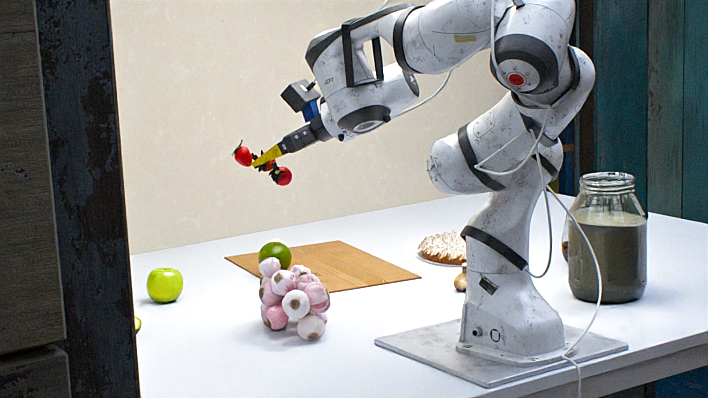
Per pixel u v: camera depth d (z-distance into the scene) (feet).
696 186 14.785
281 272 8.531
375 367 7.910
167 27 10.746
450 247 10.295
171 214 11.035
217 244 11.124
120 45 10.557
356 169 11.940
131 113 10.701
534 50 6.763
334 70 7.815
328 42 7.811
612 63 13.862
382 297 9.352
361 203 12.028
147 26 10.653
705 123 14.696
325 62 7.835
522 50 6.762
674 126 14.461
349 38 7.692
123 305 1.920
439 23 7.067
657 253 10.176
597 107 13.856
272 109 11.383
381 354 8.139
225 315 9.101
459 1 6.984
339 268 10.125
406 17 7.314
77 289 1.879
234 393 7.586
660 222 11.157
